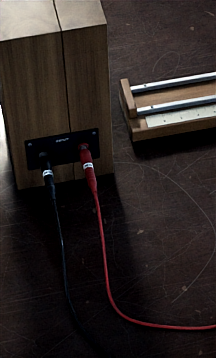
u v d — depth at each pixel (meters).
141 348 1.065
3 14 1.054
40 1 1.065
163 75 1.312
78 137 1.149
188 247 1.143
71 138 1.148
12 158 1.172
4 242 1.157
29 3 1.064
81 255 1.142
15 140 1.135
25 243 1.155
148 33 1.363
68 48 1.054
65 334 1.079
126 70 1.321
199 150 1.231
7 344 1.074
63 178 1.196
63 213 1.180
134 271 1.125
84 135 1.148
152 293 1.107
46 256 1.143
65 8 1.056
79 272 1.128
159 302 1.099
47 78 1.078
